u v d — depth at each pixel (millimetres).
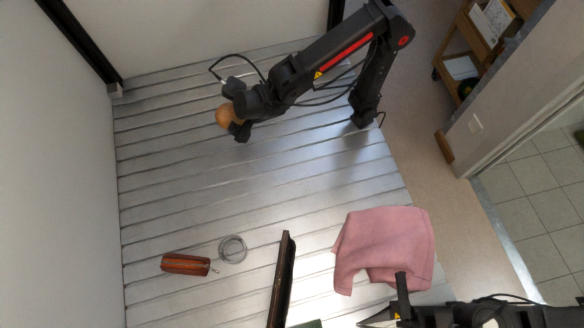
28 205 583
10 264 513
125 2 875
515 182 1732
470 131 1538
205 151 990
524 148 1812
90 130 878
